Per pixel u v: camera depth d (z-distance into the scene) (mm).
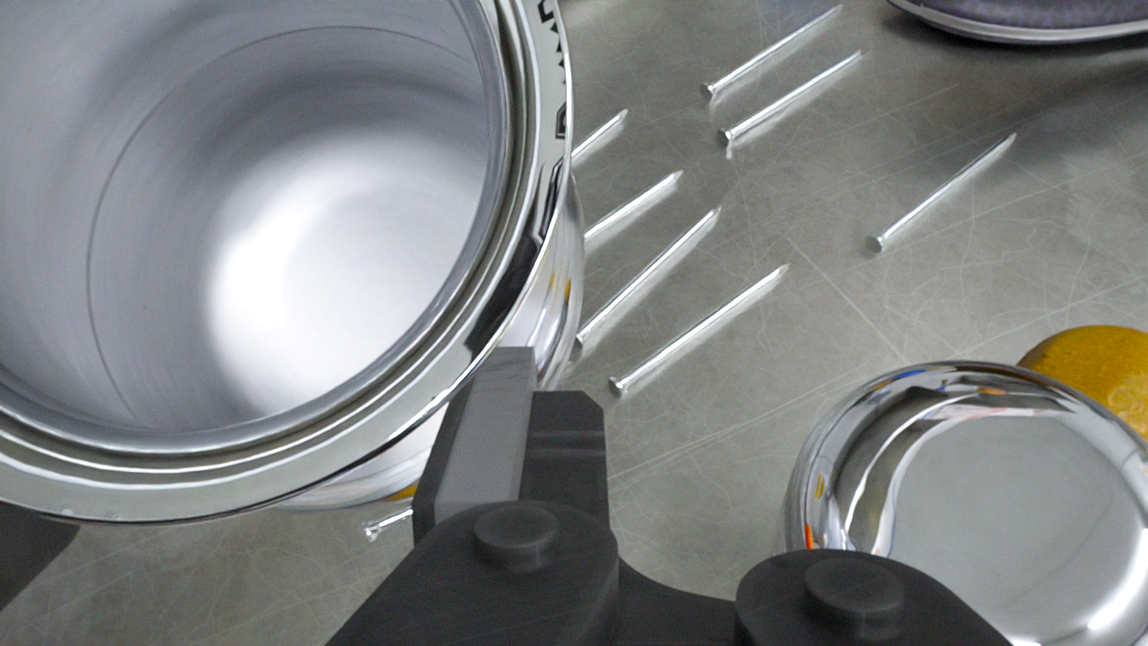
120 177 133
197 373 152
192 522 70
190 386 150
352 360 158
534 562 53
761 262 289
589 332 277
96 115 121
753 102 326
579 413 87
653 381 270
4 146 96
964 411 163
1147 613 144
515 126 75
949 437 161
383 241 161
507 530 54
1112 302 271
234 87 142
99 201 130
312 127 159
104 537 258
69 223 124
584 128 327
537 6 76
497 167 76
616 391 266
